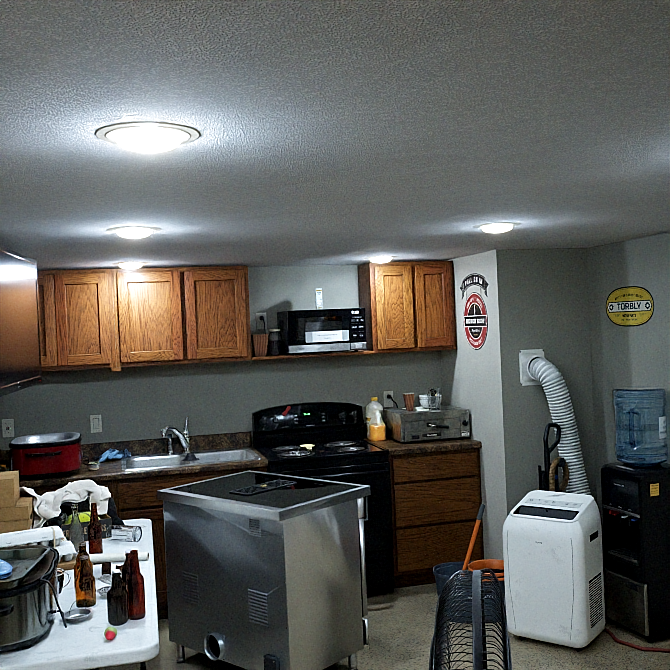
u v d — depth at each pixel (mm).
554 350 5085
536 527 4221
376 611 4859
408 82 1406
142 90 1385
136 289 5060
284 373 5626
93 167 2008
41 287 4922
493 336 5072
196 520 4065
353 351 5506
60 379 5250
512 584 4302
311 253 4706
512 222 3572
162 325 5094
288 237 3797
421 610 4843
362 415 5628
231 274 5208
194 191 2421
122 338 5033
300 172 2192
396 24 1128
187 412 5456
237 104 1498
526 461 5034
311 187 2440
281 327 5444
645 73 1413
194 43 1168
